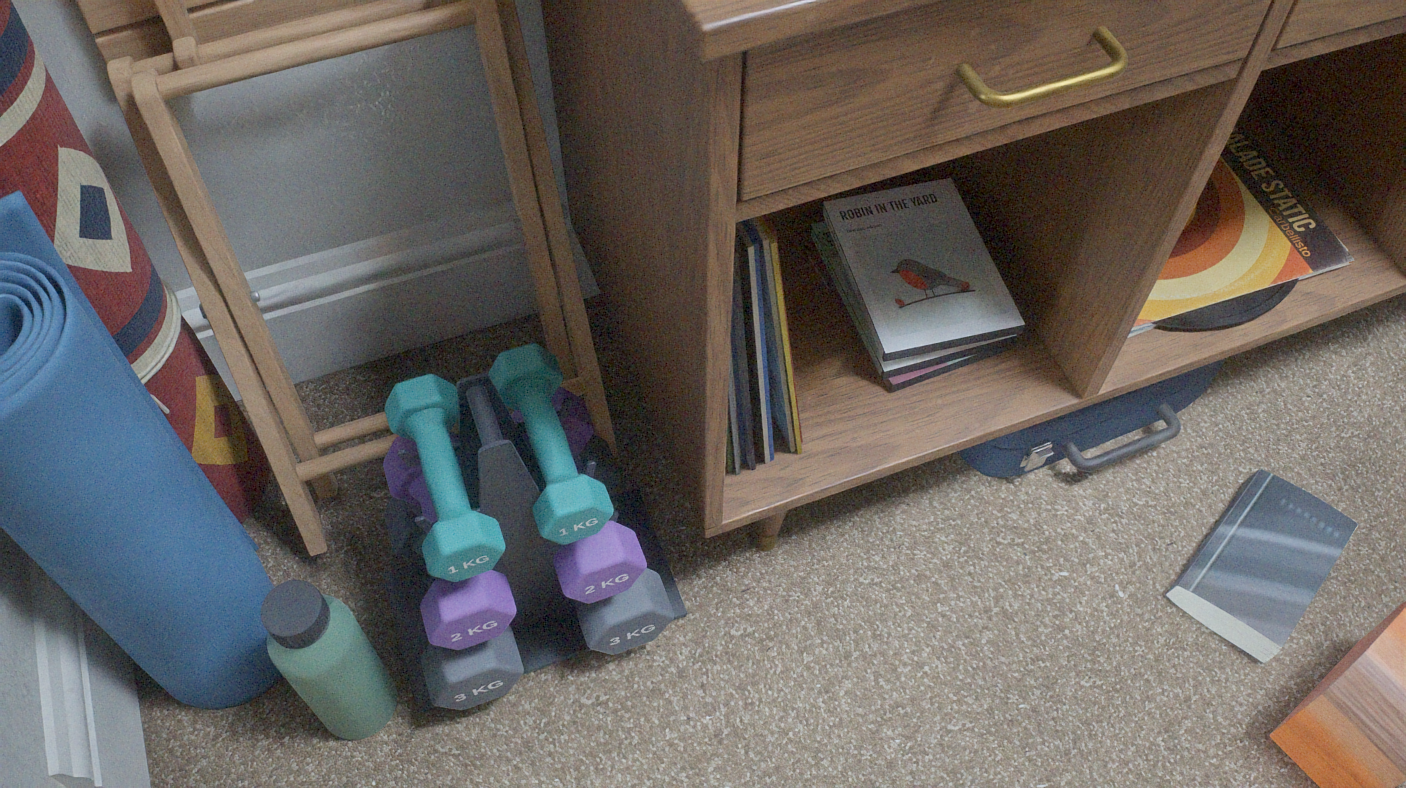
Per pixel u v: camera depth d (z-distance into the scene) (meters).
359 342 1.285
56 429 0.720
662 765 1.064
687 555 1.182
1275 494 1.180
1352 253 1.193
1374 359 1.322
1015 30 0.649
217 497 1.123
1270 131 1.293
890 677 1.111
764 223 0.801
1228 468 1.241
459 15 0.915
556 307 1.131
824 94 0.633
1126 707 1.094
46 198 0.812
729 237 0.701
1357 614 1.145
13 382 0.688
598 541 0.958
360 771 1.060
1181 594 1.137
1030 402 1.088
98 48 0.909
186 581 0.907
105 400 0.756
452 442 1.027
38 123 0.785
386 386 1.299
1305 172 1.258
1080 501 1.218
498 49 0.936
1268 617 1.097
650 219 0.838
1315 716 1.003
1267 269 1.165
